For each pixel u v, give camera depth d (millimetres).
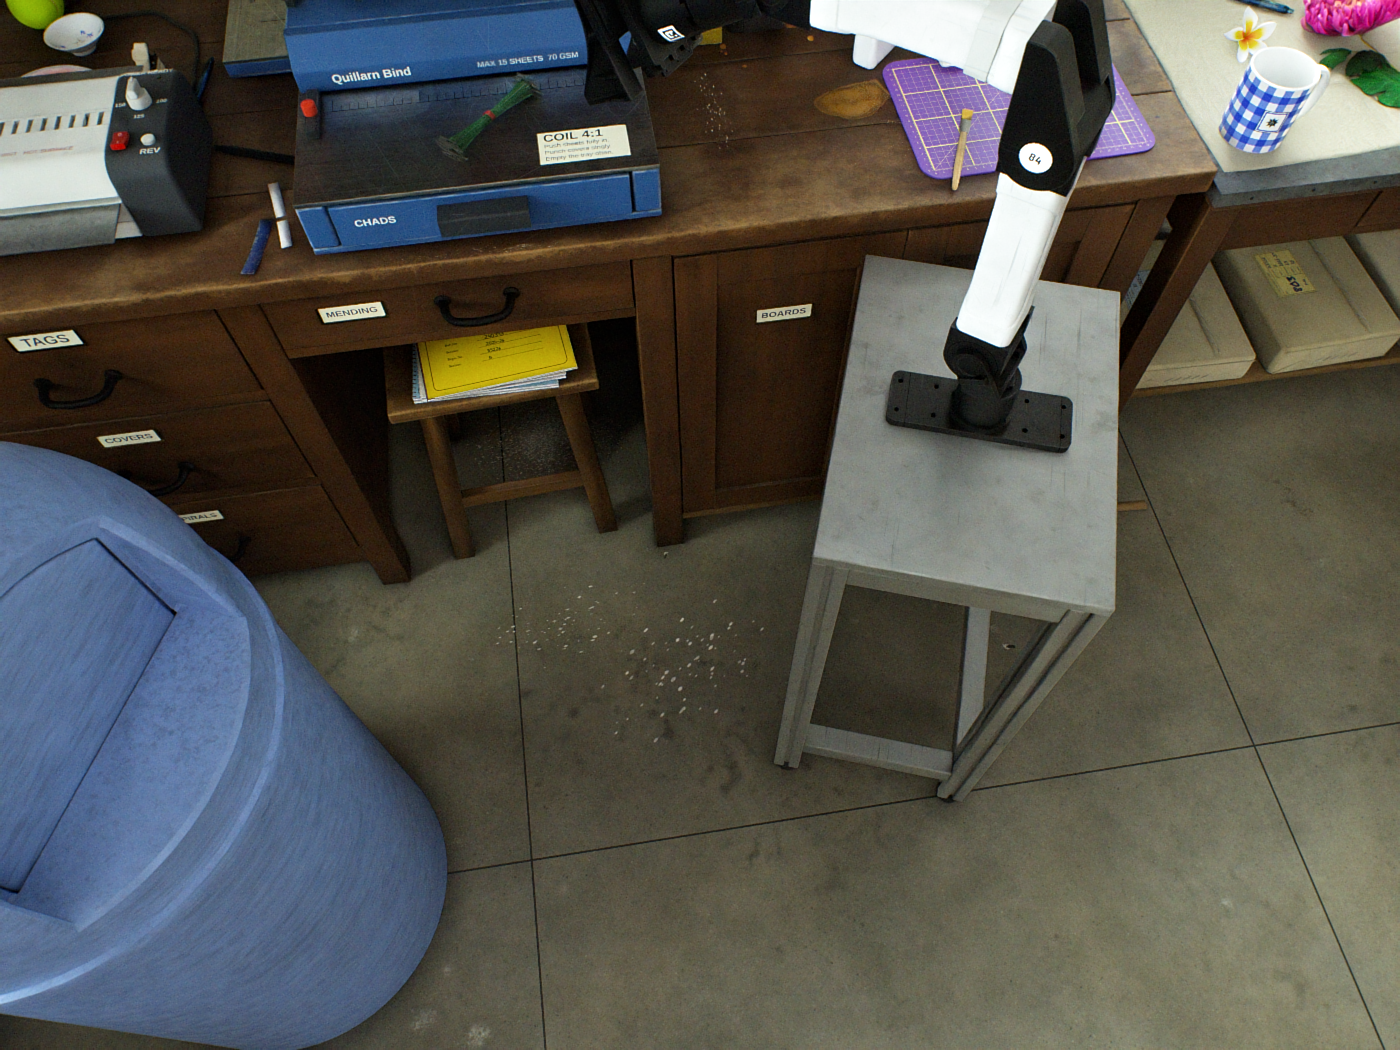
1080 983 1556
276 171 1277
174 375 1332
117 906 842
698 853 1653
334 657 1821
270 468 1533
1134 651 1818
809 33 1401
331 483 1589
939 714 1764
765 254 1307
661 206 1243
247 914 1027
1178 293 1514
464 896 1623
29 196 1146
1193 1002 1543
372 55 1188
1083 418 1156
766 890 1625
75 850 857
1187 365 1783
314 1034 1450
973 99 1330
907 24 814
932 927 1596
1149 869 1637
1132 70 1360
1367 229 1467
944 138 1294
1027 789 1700
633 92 973
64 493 832
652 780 1711
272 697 983
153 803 875
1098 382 1181
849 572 1092
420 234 1184
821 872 1637
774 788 1703
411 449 2036
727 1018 1536
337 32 1174
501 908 1614
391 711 1772
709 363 1478
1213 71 1418
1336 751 1728
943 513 1097
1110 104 836
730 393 1561
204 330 1271
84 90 1189
